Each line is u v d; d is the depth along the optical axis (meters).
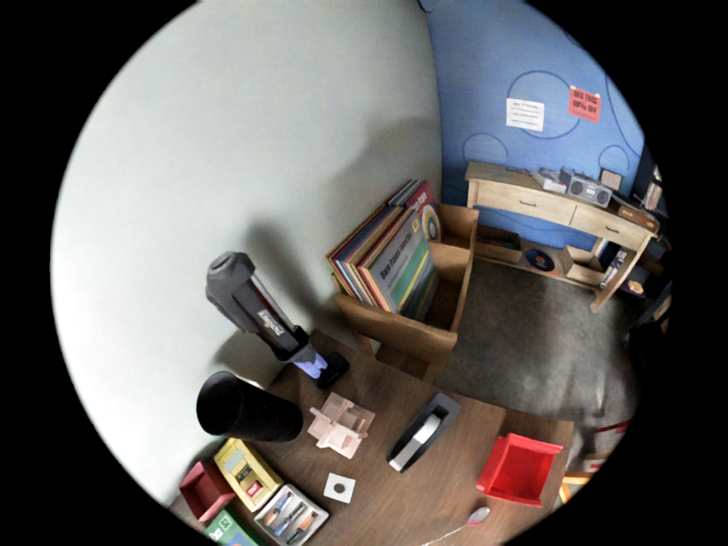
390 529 0.116
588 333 0.734
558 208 0.705
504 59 0.578
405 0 0.352
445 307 0.615
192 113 0.137
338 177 0.431
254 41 0.140
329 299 0.521
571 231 1.037
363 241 0.479
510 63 0.575
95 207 0.069
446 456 0.209
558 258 1.114
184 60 0.083
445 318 0.583
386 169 0.623
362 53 0.336
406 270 0.510
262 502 0.144
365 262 0.416
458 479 0.169
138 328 0.136
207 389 0.198
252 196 0.266
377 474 0.208
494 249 1.254
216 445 0.236
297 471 0.217
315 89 0.284
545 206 0.756
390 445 0.248
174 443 0.151
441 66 0.858
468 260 0.601
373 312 0.463
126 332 0.119
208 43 0.091
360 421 0.241
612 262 0.729
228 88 0.159
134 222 0.121
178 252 0.184
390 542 0.094
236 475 0.178
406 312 0.506
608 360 0.513
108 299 0.098
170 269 0.177
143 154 0.106
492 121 0.970
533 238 1.334
